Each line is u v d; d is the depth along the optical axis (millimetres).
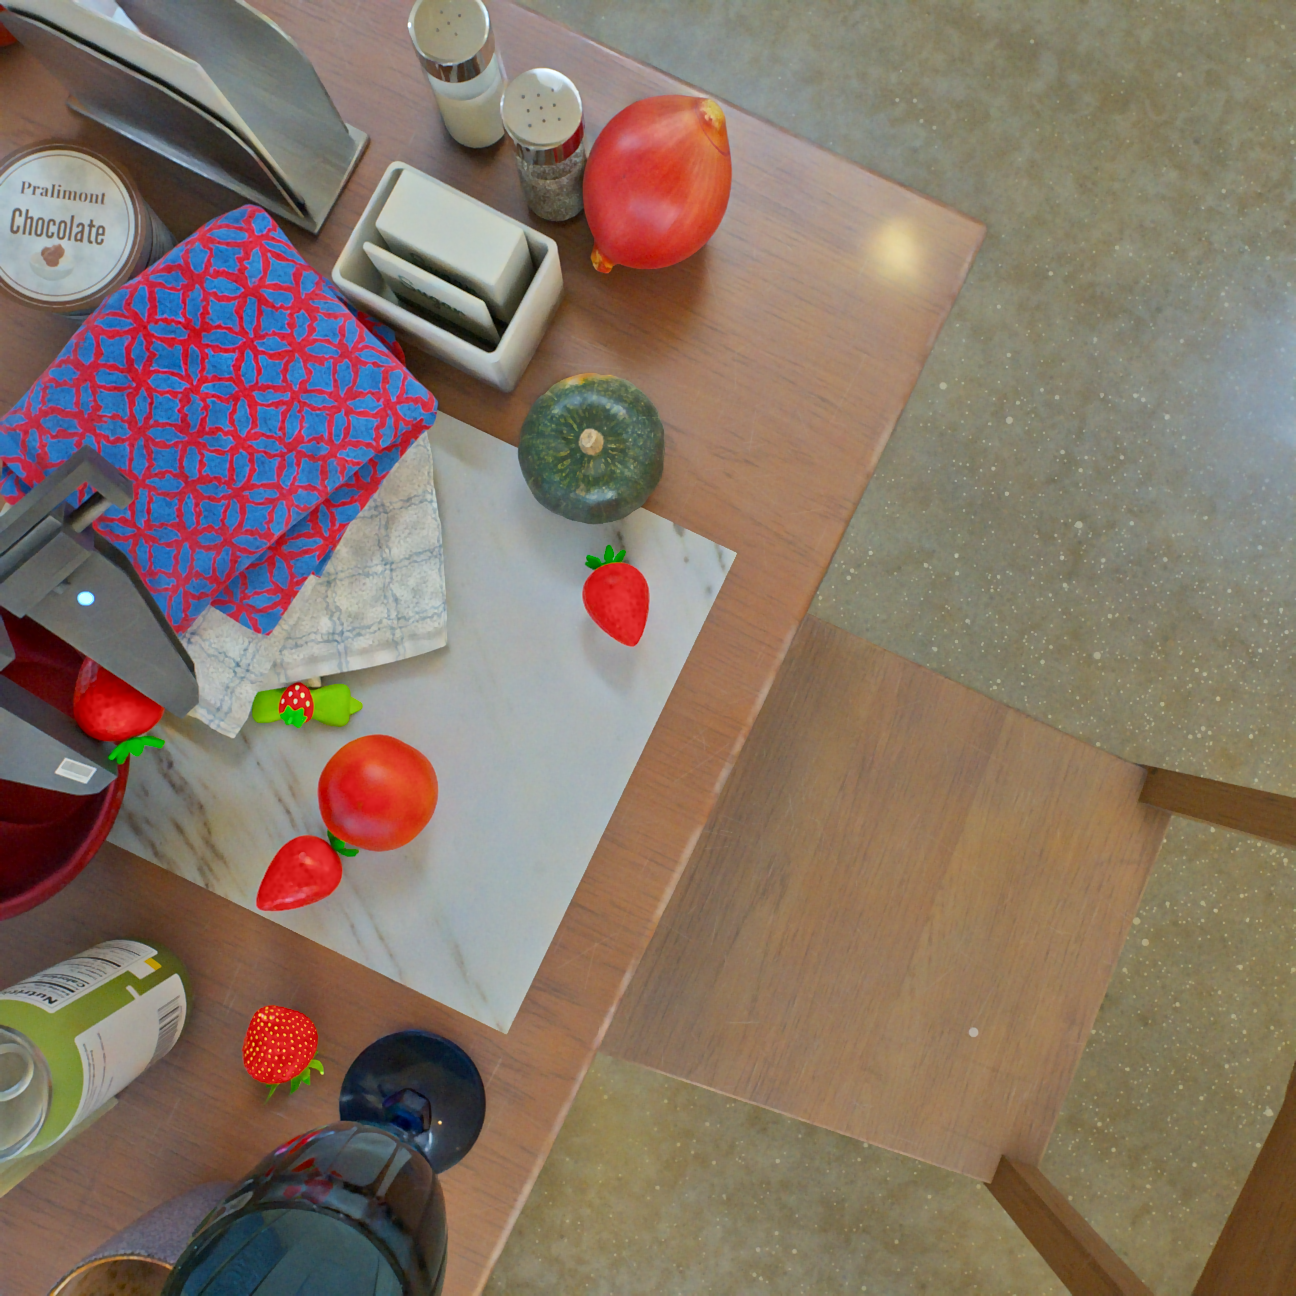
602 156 415
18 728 349
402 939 468
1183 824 1217
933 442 1229
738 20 1242
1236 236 1235
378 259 418
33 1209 466
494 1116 467
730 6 1242
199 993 468
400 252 434
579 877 469
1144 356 1231
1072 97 1239
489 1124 466
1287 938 1213
